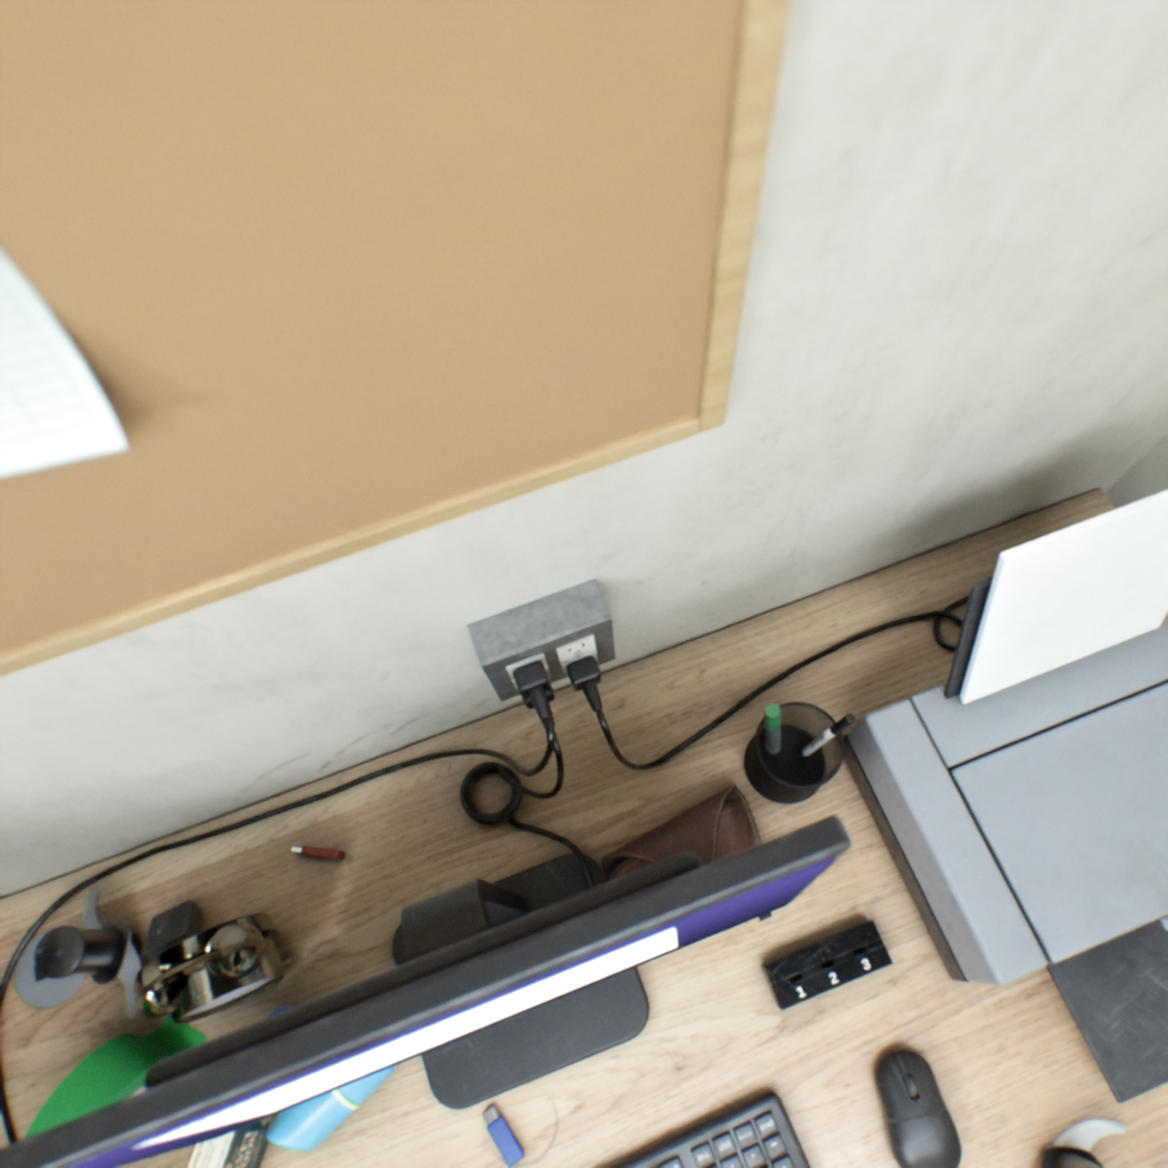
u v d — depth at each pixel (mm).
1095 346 708
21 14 233
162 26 247
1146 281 640
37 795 734
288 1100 646
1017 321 622
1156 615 846
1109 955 845
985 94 411
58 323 321
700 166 366
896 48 368
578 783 962
